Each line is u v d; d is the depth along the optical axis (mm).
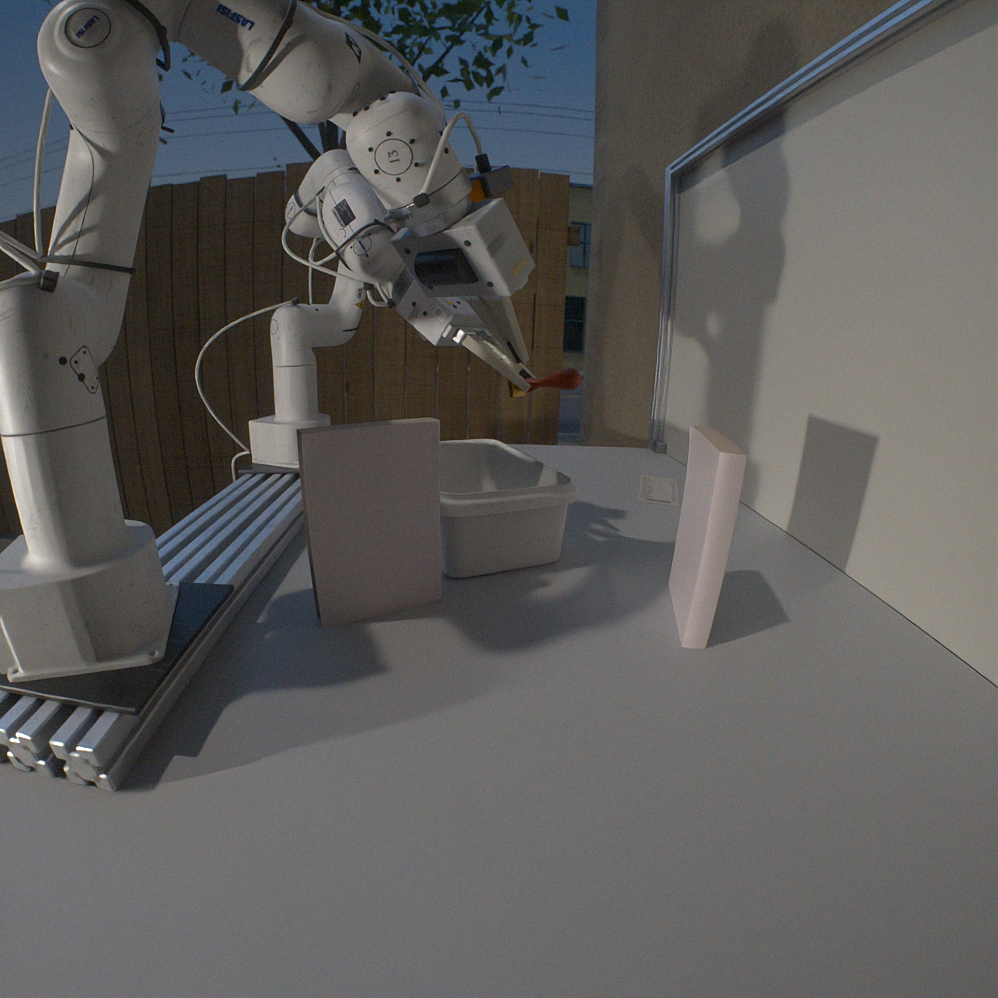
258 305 1995
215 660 379
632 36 1321
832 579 563
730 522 389
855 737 304
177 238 1835
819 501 638
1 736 214
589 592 535
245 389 2114
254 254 1914
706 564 404
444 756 307
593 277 2045
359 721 333
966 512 387
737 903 198
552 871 226
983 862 183
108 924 157
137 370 2010
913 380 453
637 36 1280
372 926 189
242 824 235
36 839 186
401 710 348
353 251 553
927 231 399
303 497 419
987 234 325
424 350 2149
